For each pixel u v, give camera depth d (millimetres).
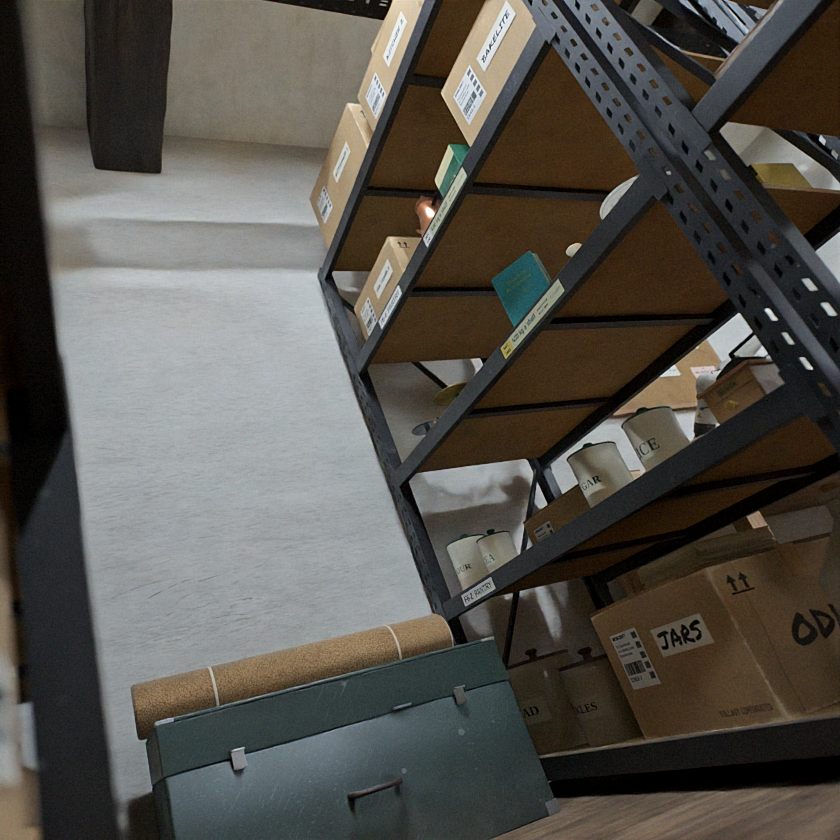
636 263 1531
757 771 1338
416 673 1599
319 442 2471
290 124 3219
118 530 2079
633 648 1496
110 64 2463
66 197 2713
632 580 2468
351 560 2264
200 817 1318
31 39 2564
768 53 1031
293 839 1346
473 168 1752
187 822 1307
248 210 2995
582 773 1622
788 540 2947
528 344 1656
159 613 1988
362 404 2559
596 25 1328
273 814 1358
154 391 2372
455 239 2057
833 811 937
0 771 294
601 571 2380
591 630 2407
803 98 1187
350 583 2220
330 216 2725
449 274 2212
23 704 1766
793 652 1235
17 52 260
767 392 1164
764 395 1166
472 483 2586
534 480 2574
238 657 1992
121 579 2006
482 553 2006
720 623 1264
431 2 1843
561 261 2320
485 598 1928
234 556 2148
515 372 1875
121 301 2530
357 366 2565
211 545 2144
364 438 2541
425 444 2148
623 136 1298
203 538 2148
